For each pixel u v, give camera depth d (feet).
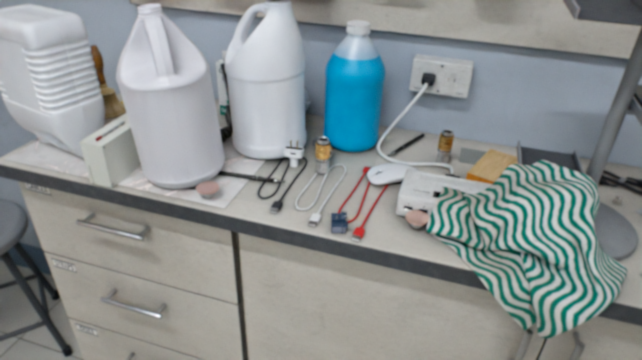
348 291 2.744
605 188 2.958
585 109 3.145
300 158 3.166
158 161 2.643
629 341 2.325
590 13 1.922
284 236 2.544
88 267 3.431
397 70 3.404
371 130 3.185
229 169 3.010
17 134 5.009
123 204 2.814
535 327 2.460
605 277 2.135
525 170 2.464
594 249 2.161
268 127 2.961
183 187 2.754
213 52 3.789
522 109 3.272
